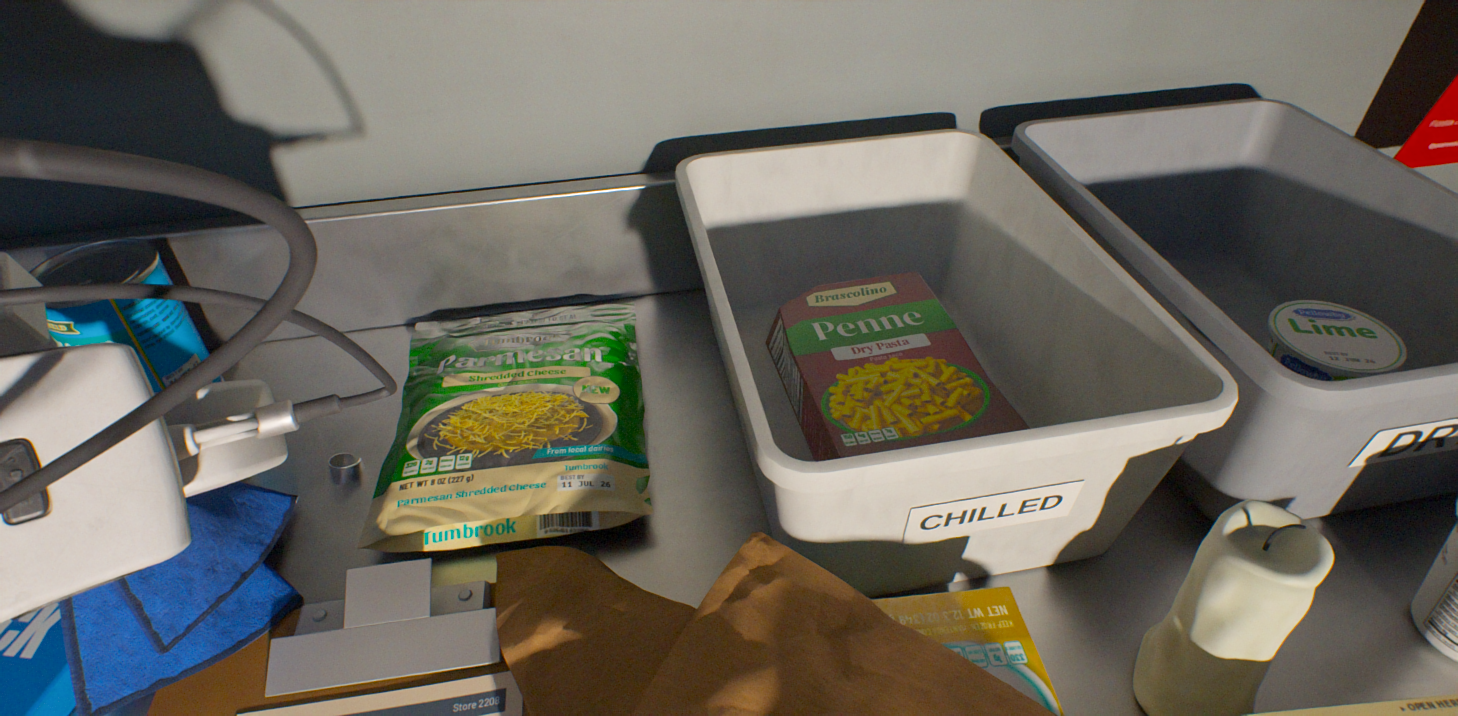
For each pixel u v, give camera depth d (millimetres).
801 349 550
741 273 647
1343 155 604
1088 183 664
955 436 485
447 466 501
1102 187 669
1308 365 492
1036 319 549
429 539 482
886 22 612
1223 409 383
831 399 513
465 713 407
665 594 464
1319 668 423
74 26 515
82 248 547
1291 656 429
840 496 379
